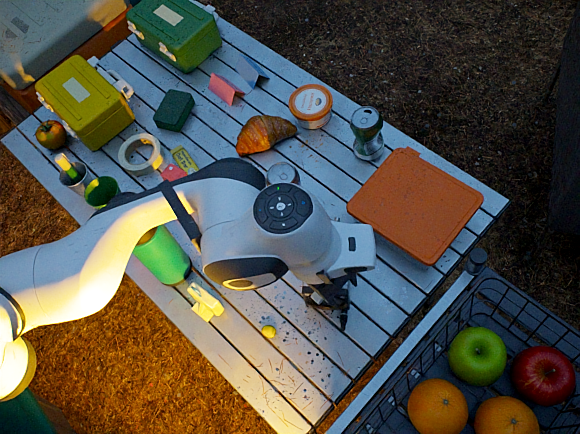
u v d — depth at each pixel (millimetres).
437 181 1058
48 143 1290
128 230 771
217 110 1307
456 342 740
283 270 718
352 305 1038
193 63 1363
